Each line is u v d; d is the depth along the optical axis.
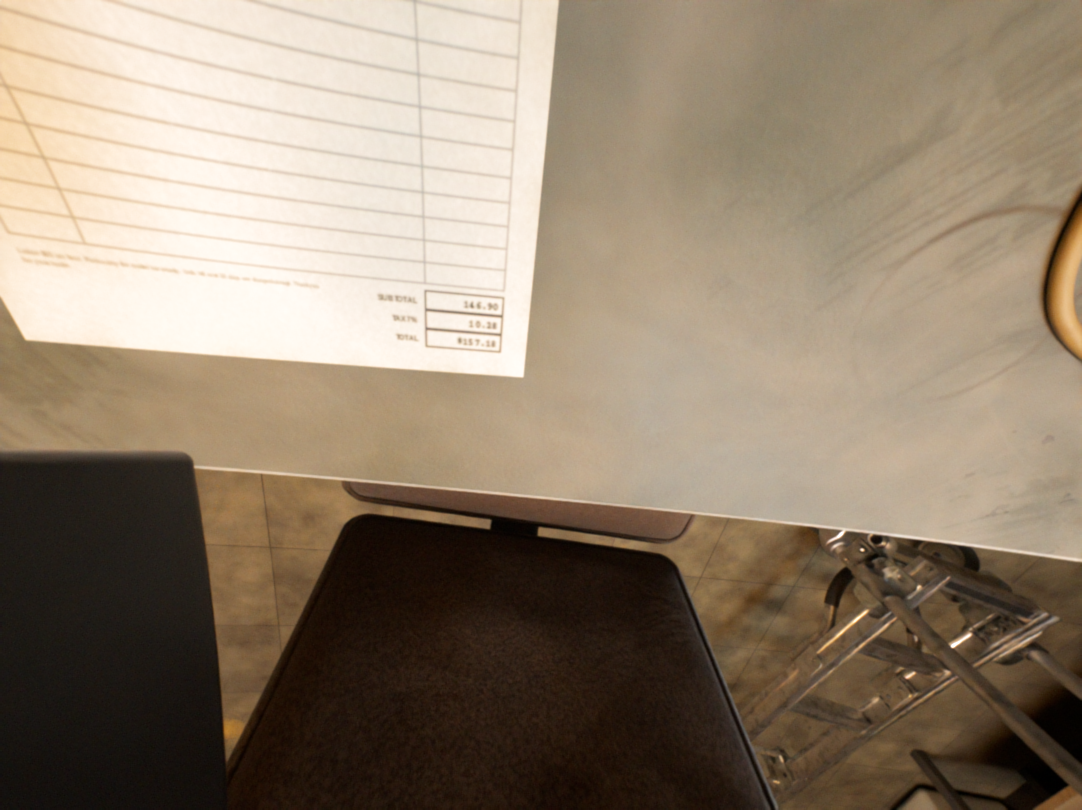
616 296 0.134
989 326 0.147
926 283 0.139
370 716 0.337
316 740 0.318
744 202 0.124
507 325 0.135
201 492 1.031
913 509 0.184
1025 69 0.116
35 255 0.119
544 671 0.395
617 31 0.105
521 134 0.112
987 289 0.141
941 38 0.111
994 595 0.956
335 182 0.114
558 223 0.123
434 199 0.117
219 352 0.133
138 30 0.101
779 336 0.144
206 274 0.123
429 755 0.328
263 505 1.061
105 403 0.139
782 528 1.215
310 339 0.133
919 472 0.174
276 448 0.151
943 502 0.182
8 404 0.138
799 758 1.308
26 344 0.130
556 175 0.117
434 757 0.328
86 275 0.122
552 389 0.147
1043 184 0.128
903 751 1.783
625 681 0.405
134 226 0.117
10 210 0.115
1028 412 0.164
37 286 0.123
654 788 0.343
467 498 0.519
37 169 0.111
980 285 0.140
